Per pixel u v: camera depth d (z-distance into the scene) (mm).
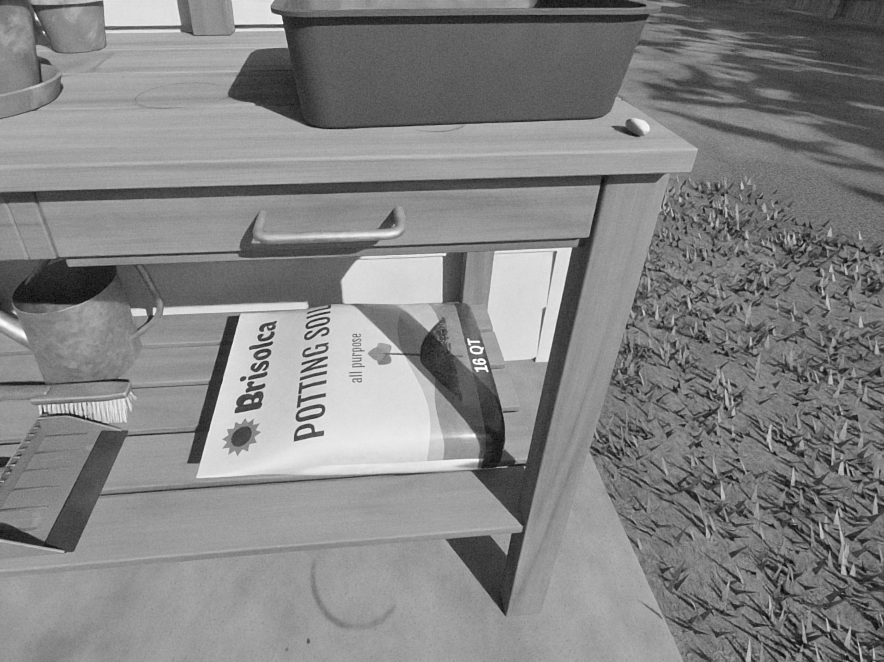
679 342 1397
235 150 415
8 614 845
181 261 481
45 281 965
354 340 899
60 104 519
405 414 776
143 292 1147
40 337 866
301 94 447
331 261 1152
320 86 432
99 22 736
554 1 633
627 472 1076
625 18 432
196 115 491
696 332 1460
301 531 721
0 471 747
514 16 419
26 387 861
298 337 926
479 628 830
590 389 594
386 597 868
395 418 770
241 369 896
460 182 453
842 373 1326
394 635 821
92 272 1012
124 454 824
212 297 1167
